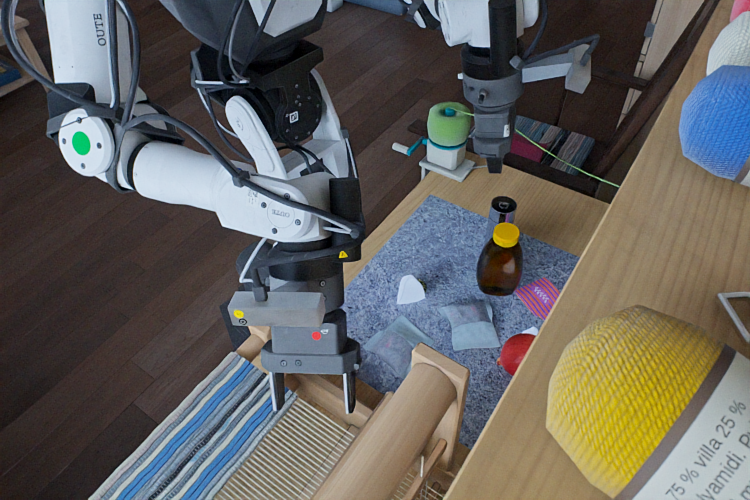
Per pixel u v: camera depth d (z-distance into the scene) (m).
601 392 0.197
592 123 2.545
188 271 1.984
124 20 0.639
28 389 1.664
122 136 0.605
